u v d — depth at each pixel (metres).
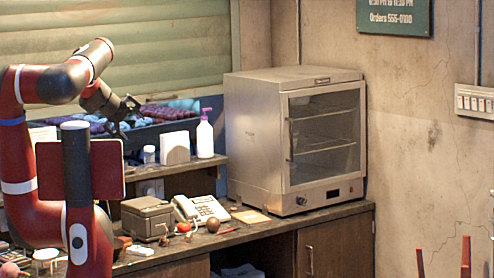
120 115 3.025
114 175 2.537
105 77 3.884
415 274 3.822
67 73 2.459
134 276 3.290
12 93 2.470
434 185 3.669
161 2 4.019
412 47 3.682
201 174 4.051
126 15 3.919
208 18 4.167
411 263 3.834
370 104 3.932
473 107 3.425
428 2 3.554
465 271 3.123
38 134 3.532
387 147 3.874
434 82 3.604
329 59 4.126
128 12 3.924
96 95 2.928
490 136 3.399
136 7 3.950
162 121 6.856
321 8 4.131
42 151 2.540
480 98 3.394
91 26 3.824
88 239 2.519
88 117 6.829
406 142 3.774
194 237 3.552
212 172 4.027
